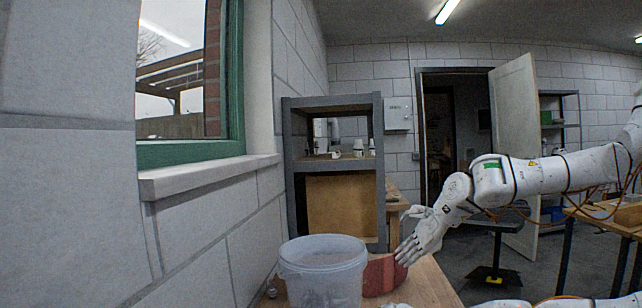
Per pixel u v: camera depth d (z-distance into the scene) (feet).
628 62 9.579
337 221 3.887
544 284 6.097
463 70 10.583
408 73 10.865
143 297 1.013
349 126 11.140
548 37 9.794
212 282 1.639
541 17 7.967
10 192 0.497
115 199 0.945
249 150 3.418
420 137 10.818
